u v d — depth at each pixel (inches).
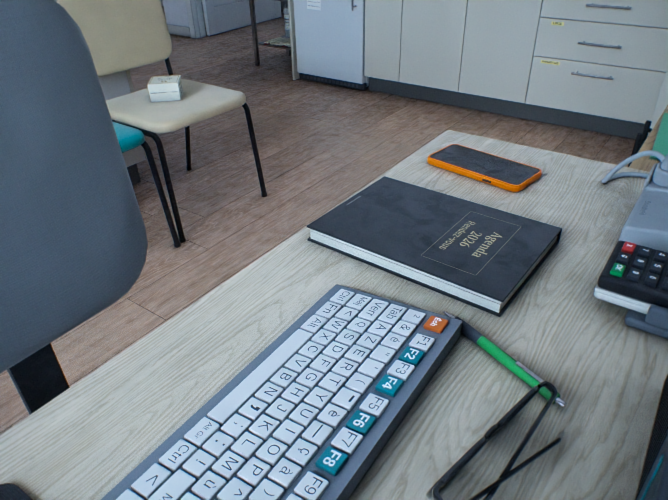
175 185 97.26
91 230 29.05
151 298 69.68
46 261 27.26
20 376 29.54
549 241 23.40
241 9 212.43
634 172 30.20
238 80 153.08
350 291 21.20
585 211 27.14
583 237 25.10
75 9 75.28
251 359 18.85
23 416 54.00
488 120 122.21
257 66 165.53
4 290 25.87
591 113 111.86
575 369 18.17
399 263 22.56
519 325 20.07
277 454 14.78
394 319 19.41
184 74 159.45
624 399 17.06
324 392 16.63
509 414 14.79
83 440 16.14
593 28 104.68
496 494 14.44
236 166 103.70
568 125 117.90
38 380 30.50
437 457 15.42
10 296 26.20
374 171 100.64
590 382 17.67
